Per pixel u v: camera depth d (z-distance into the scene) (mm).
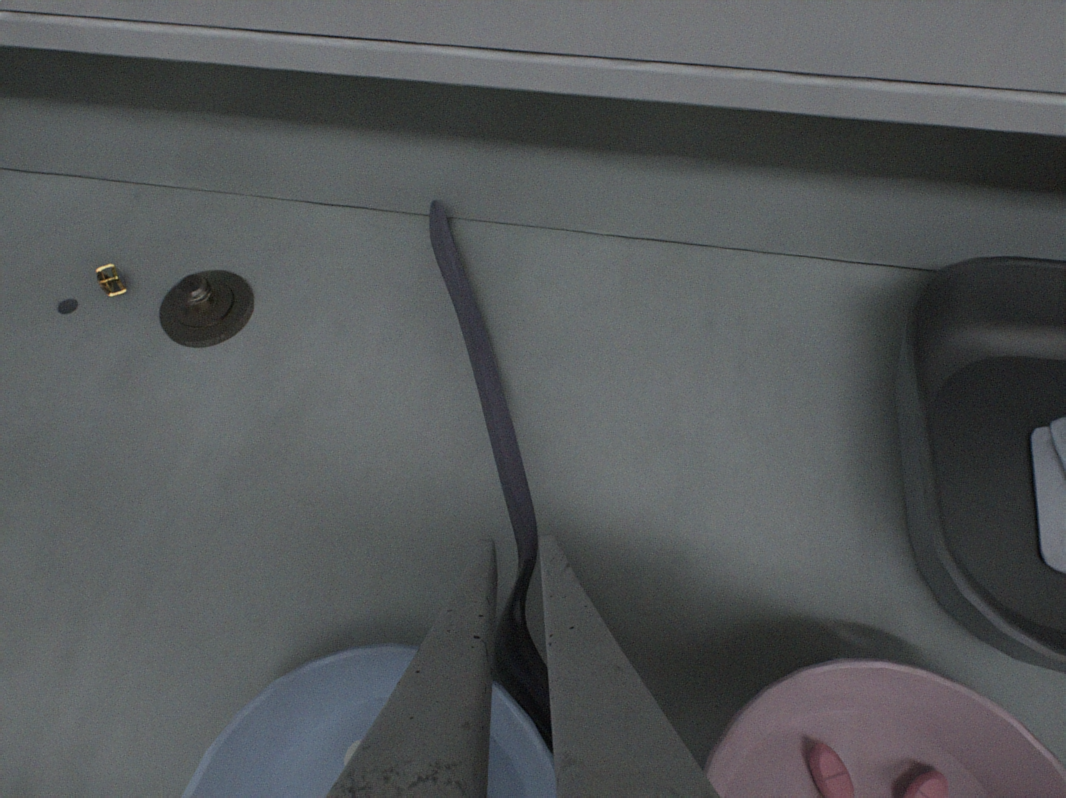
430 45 159
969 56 139
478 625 136
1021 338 215
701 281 237
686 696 175
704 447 208
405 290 241
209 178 260
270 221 259
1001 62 139
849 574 188
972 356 215
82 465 214
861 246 231
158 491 208
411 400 220
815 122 197
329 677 165
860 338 224
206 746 175
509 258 245
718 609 185
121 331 237
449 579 192
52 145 260
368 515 202
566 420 214
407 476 207
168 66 221
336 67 167
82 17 170
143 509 206
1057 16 130
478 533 198
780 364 220
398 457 210
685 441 209
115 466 213
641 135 210
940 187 207
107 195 269
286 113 228
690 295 235
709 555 192
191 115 236
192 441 216
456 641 131
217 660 184
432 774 97
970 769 162
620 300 235
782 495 200
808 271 237
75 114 245
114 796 170
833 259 238
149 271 250
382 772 98
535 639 184
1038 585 182
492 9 149
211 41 167
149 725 177
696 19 143
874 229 224
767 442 208
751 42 145
